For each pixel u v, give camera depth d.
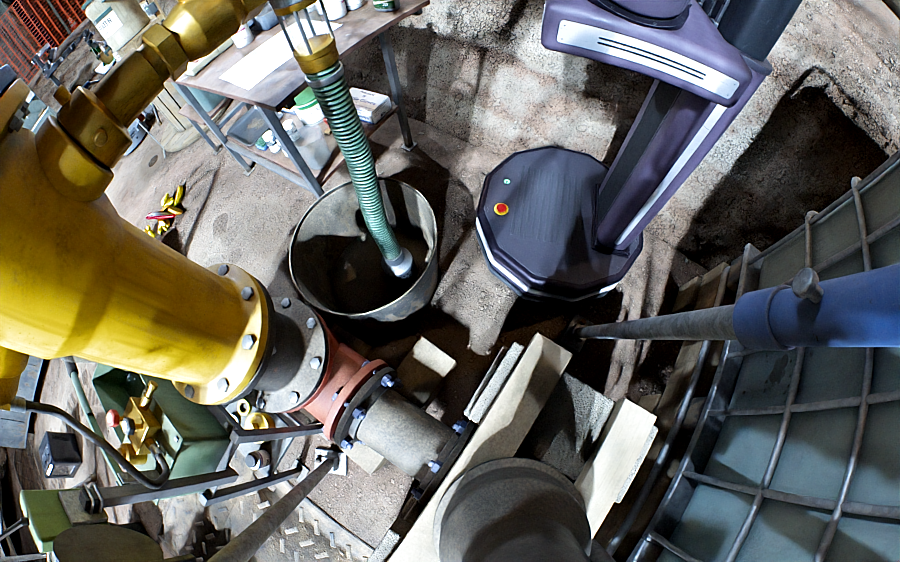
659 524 0.604
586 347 1.170
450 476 0.578
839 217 0.435
